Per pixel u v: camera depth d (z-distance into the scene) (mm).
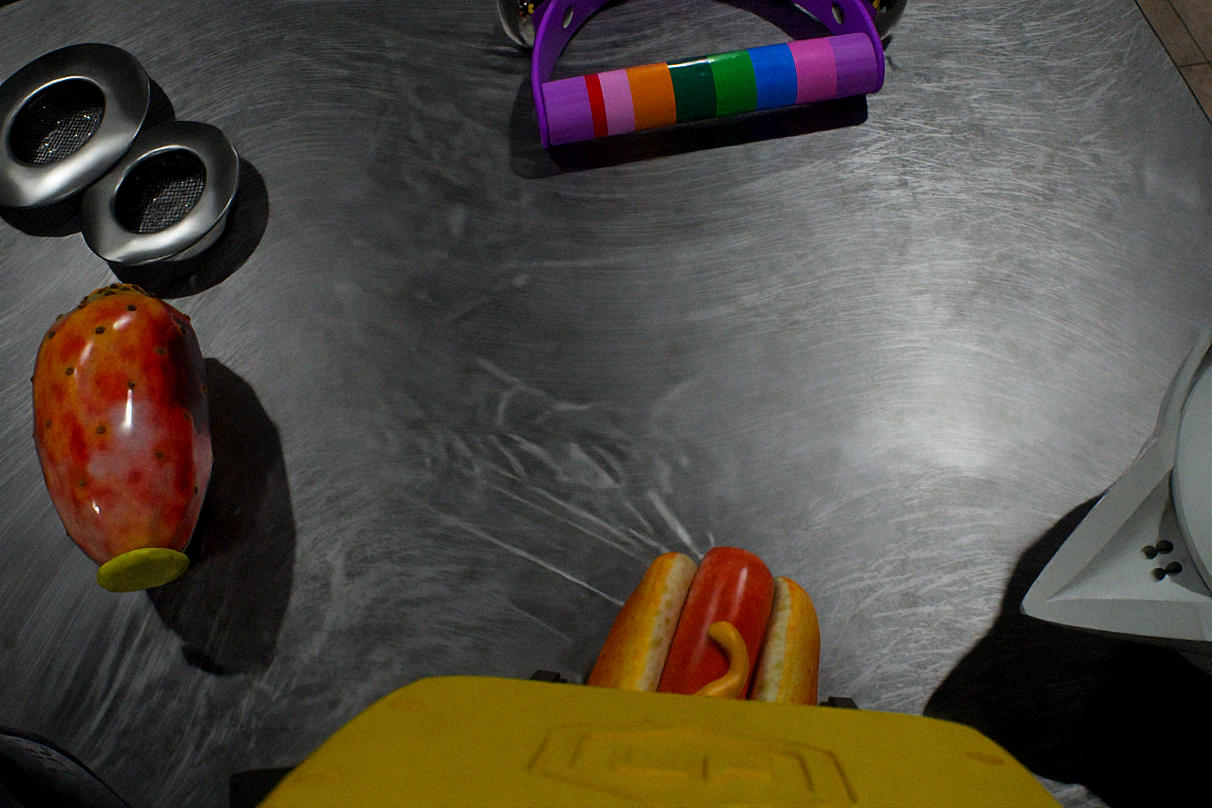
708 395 287
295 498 283
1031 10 338
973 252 299
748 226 308
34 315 316
